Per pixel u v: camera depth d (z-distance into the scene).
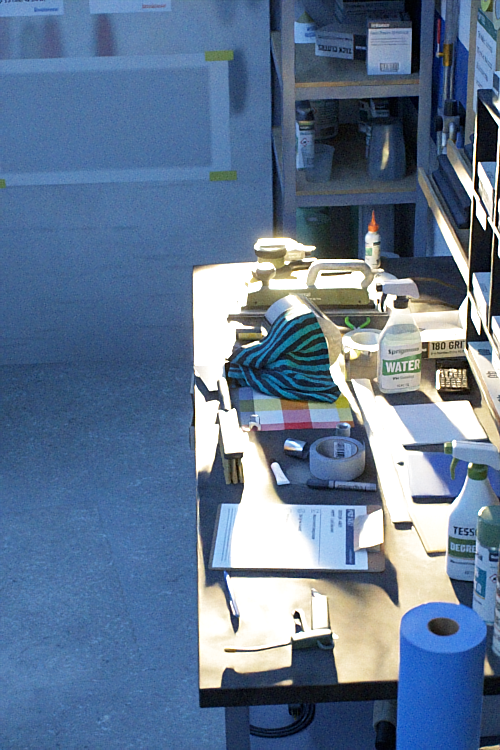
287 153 4.300
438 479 2.790
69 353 5.412
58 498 4.514
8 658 3.772
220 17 4.875
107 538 4.294
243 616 2.405
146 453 4.766
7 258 5.233
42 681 3.681
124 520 4.385
